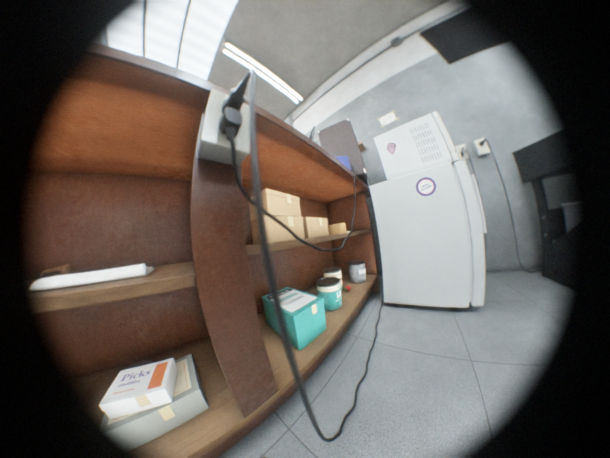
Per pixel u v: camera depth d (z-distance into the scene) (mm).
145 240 273
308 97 1563
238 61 883
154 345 227
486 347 171
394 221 565
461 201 356
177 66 762
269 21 583
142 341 207
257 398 147
